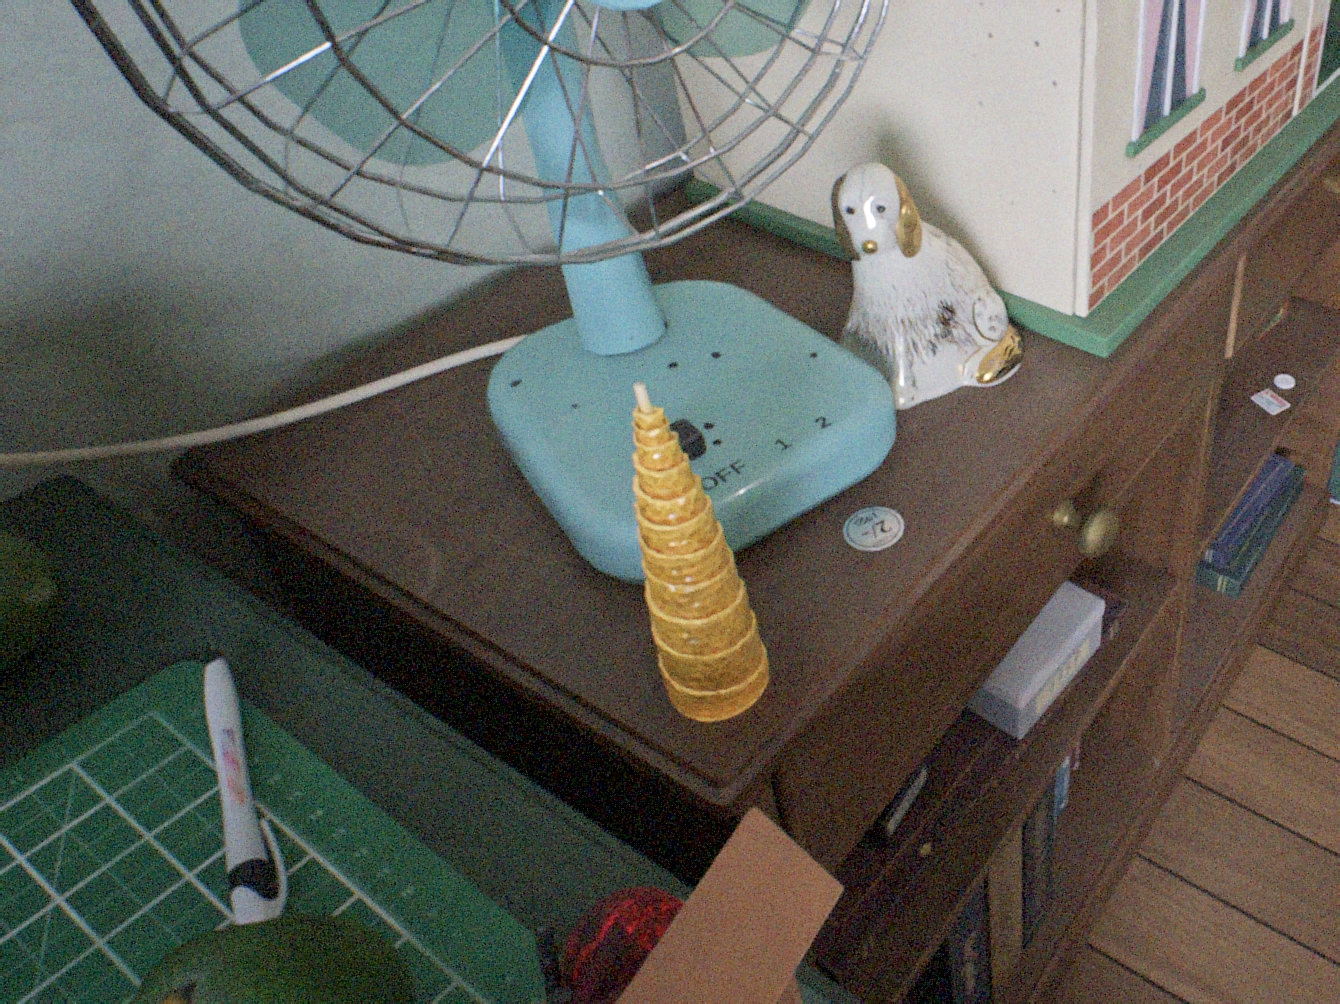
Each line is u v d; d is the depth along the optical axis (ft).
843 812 1.765
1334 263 4.348
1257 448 3.763
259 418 1.804
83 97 1.628
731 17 2.189
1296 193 2.756
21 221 1.613
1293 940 3.685
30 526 1.585
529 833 1.267
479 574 1.642
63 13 1.577
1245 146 2.649
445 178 2.162
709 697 1.438
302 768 1.305
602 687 1.500
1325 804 4.082
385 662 1.974
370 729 1.360
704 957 0.829
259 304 1.938
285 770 1.302
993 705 2.731
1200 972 3.589
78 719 1.350
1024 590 2.134
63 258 1.671
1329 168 3.107
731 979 0.836
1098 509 2.110
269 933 0.917
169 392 1.860
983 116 2.011
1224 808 4.048
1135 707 3.762
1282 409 3.932
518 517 1.735
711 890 0.850
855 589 1.657
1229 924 3.716
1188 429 2.959
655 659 1.540
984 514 1.808
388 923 1.172
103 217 1.698
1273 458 4.856
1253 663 4.566
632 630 1.577
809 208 2.374
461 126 2.155
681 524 1.286
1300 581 4.932
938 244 1.936
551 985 1.021
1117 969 3.583
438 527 1.710
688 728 1.458
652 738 1.444
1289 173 2.782
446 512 1.736
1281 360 4.163
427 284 2.203
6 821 1.236
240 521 2.035
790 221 2.387
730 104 2.324
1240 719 4.351
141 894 1.182
